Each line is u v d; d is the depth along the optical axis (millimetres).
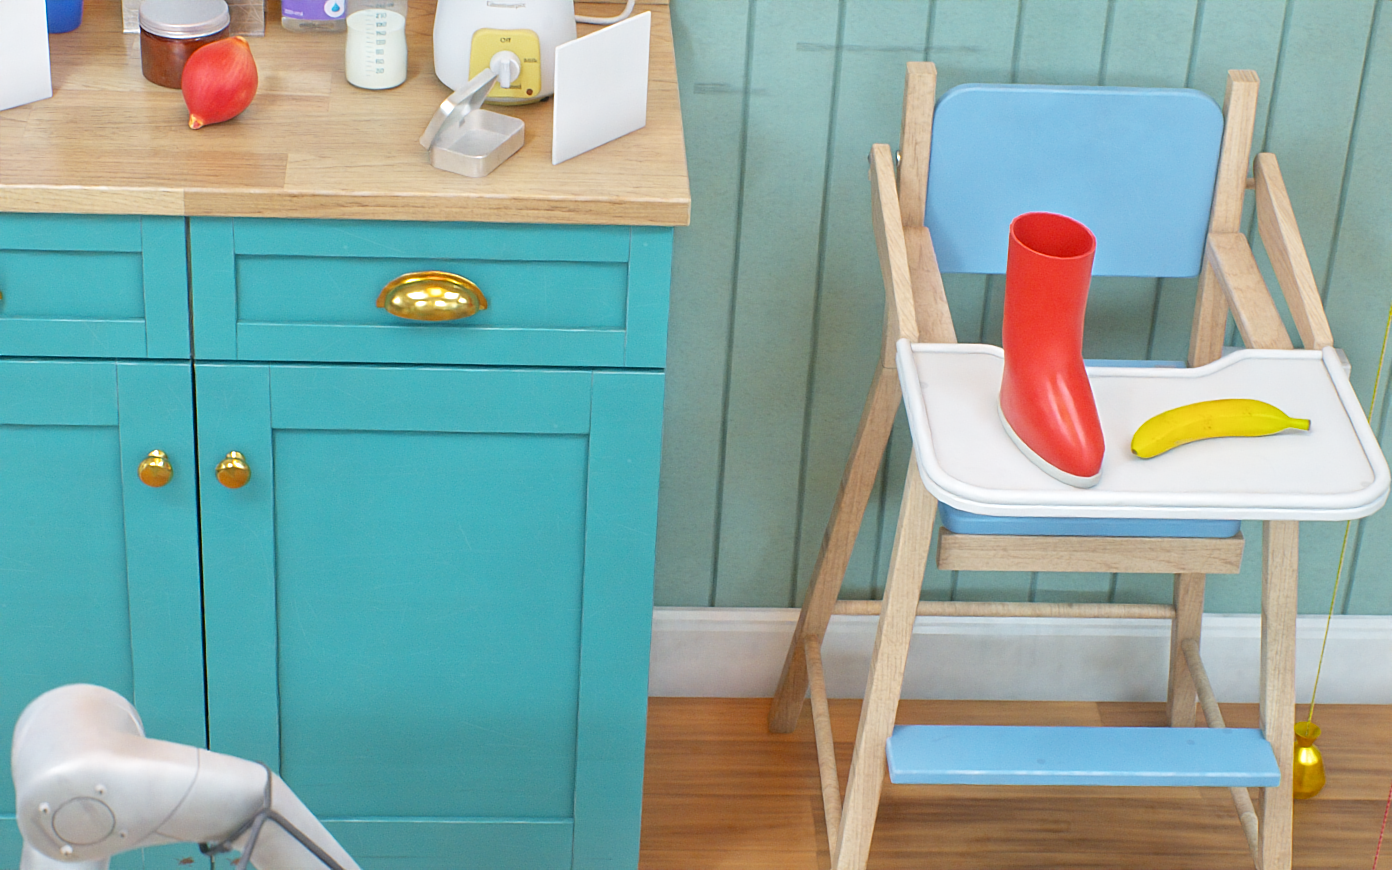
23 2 2835
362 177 2794
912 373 2817
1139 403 2814
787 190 3301
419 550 3004
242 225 2794
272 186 2769
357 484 2960
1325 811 3514
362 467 2950
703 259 3341
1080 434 2674
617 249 2828
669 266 2840
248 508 2958
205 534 2972
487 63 2893
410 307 2821
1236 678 3666
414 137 2869
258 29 3043
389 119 2899
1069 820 3476
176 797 1531
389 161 2824
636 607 3044
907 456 3491
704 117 3249
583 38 2793
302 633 3050
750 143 3268
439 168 2815
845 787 3507
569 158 2847
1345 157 3314
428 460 2949
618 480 2963
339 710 3103
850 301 3378
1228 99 3088
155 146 2826
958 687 3652
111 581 3005
